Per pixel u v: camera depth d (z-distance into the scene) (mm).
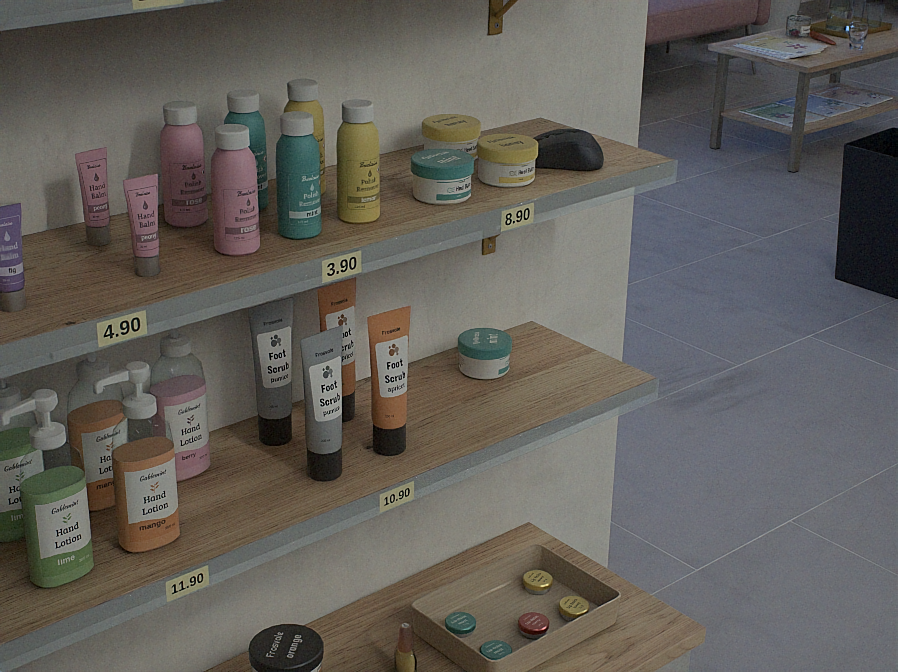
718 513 3444
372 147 1538
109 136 1548
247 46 1625
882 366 4207
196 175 1530
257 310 1671
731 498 3509
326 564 1975
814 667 2912
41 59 1470
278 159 1493
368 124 1534
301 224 1512
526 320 2083
